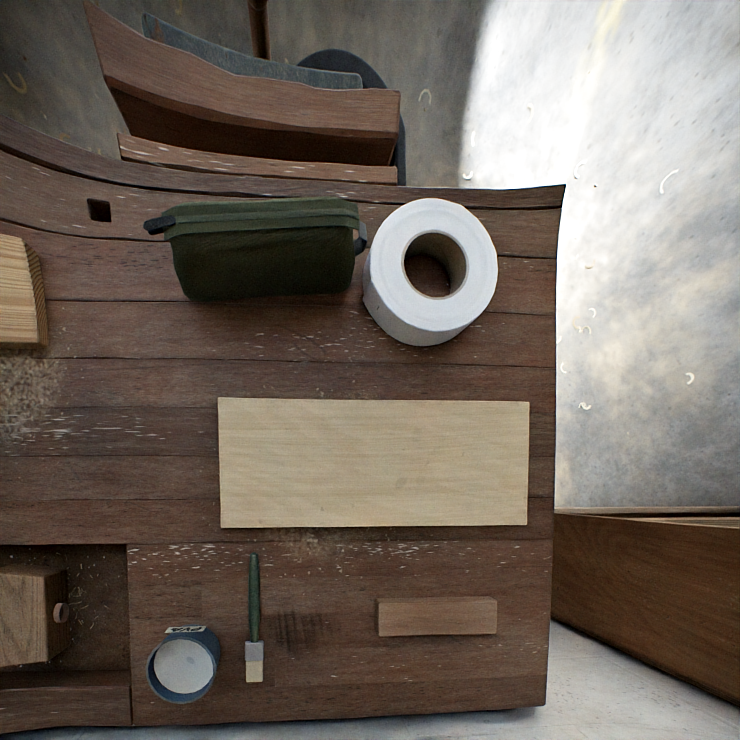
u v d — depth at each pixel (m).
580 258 1.452
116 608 0.587
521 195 0.544
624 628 0.795
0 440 0.511
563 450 1.487
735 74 1.452
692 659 0.676
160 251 0.513
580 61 1.415
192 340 0.522
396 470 0.534
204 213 0.393
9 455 0.513
